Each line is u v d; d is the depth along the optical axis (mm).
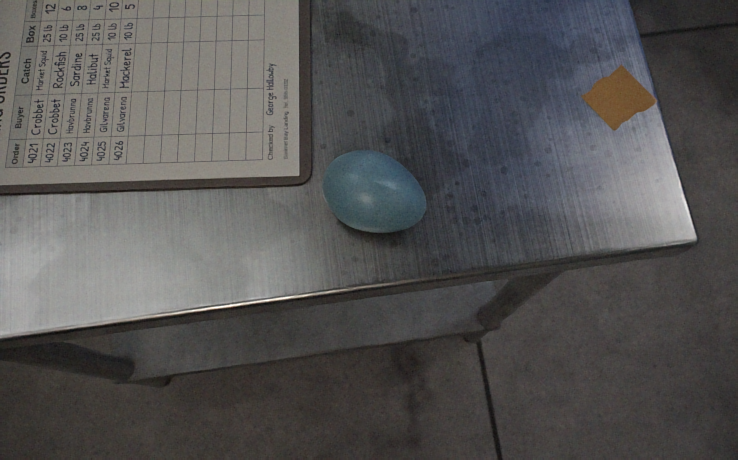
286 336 1140
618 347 1369
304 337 1139
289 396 1336
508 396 1339
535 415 1329
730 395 1343
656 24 1589
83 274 509
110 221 521
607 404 1336
